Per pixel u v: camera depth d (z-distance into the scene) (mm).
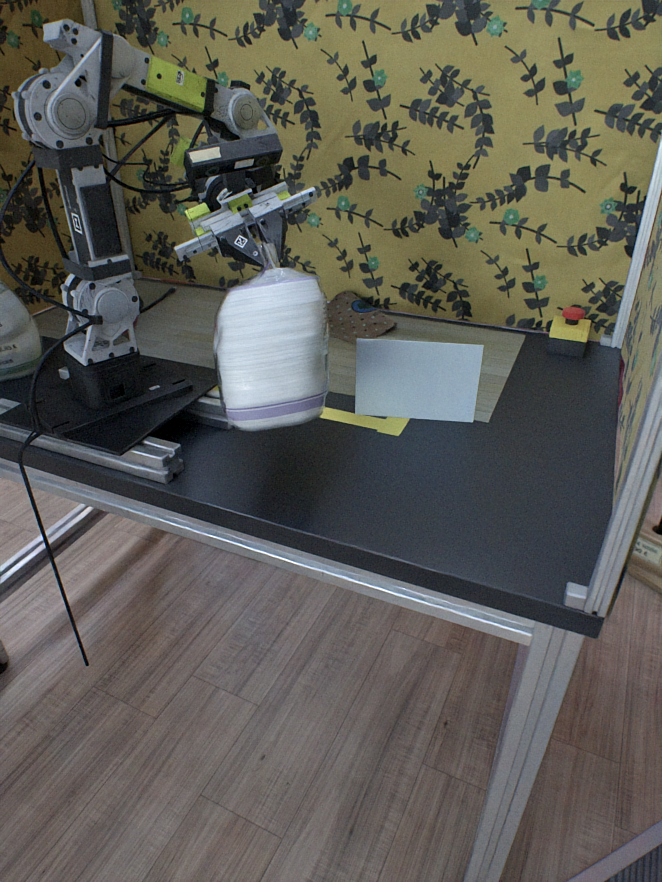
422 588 667
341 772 1190
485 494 748
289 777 1181
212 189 797
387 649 1452
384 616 1542
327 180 1258
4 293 982
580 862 1040
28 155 1236
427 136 1132
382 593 697
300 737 1255
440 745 1238
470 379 868
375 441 858
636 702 1317
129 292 797
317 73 1161
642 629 1496
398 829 1095
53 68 643
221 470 796
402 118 1139
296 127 1224
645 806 1121
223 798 1145
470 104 1076
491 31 1008
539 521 702
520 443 852
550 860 1044
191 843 1073
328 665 1413
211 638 1482
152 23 1243
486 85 1051
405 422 905
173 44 1246
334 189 1262
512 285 1206
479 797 1144
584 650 1443
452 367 863
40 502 1962
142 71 696
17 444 855
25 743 1238
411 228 1233
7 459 873
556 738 1247
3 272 1244
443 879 1021
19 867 1033
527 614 611
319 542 685
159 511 797
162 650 1450
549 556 650
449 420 908
